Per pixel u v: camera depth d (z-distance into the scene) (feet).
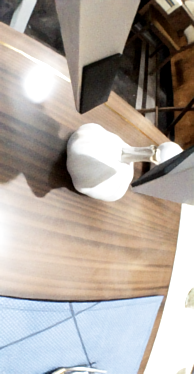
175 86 5.799
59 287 0.418
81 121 0.519
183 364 0.775
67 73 0.512
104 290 0.494
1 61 0.393
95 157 0.357
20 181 0.400
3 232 0.364
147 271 0.612
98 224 0.510
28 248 0.391
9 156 0.391
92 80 0.201
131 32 5.570
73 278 0.444
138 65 5.289
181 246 0.764
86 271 0.468
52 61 0.485
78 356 0.404
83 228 0.480
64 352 0.384
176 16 5.368
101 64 0.179
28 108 0.429
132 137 0.644
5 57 0.400
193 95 4.945
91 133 0.374
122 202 0.573
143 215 0.626
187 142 4.719
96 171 0.364
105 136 0.383
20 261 0.375
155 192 0.197
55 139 0.464
